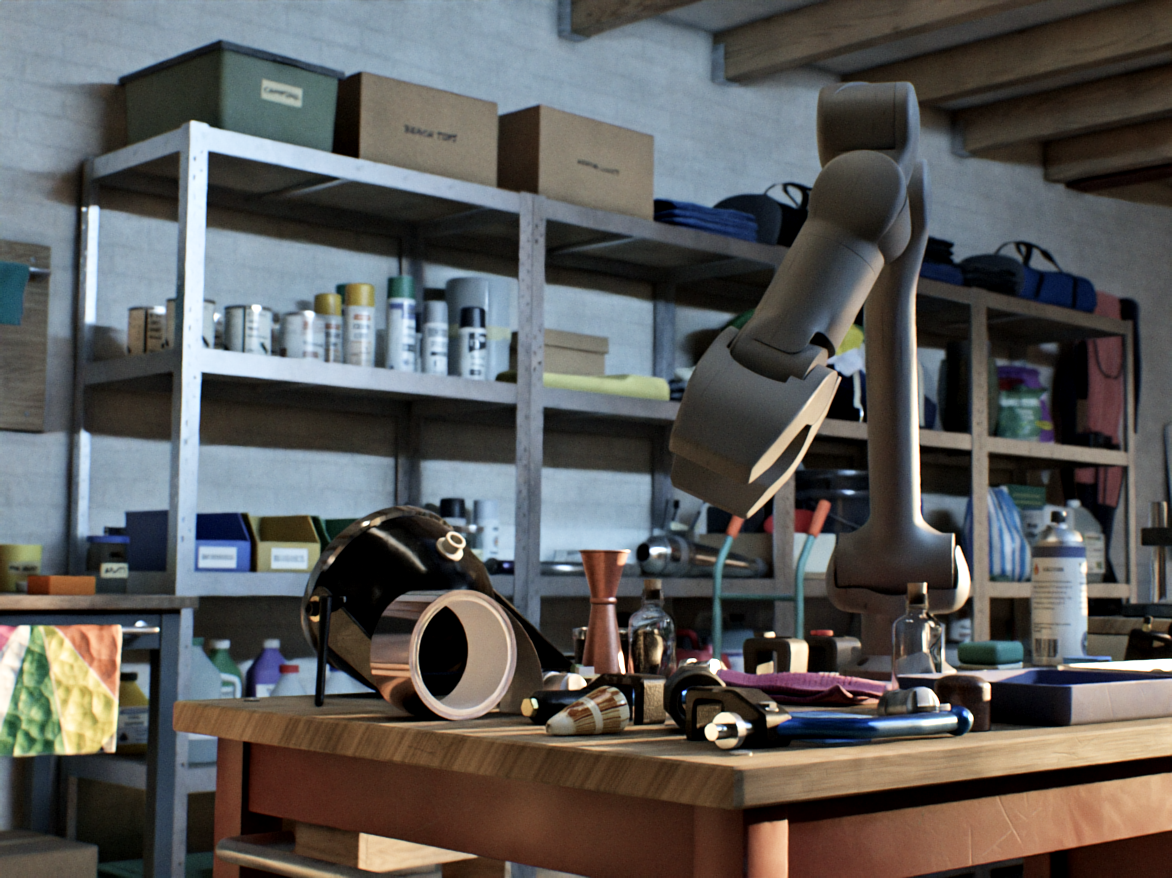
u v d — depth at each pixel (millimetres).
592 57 4841
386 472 4278
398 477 4288
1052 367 6371
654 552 4327
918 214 1477
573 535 4694
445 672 1365
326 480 4155
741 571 4531
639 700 1195
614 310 4846
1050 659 2102
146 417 3837
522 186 4155
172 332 3500
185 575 3366
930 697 1146
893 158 1255
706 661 1557
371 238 4285
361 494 4223
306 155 3616
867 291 1238
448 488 4408
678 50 5084
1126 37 4859
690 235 4406
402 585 1416
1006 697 1247
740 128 5254
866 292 1236
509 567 4119
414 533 1455
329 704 1355
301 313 3683
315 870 1162
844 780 1003
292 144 3630
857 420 5150
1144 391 6817
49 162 3712
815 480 4884
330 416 4173
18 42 3679
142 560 3509
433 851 3365
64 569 3685
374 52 4322
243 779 1349
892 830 1071
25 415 3624
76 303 3737
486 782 1144
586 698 1118
